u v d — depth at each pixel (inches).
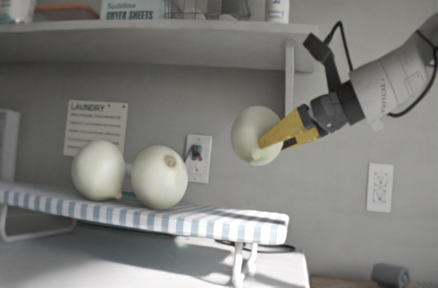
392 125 43.51
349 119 24.26
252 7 47.31
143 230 38.23
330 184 44.21
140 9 42.02
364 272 42.75
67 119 50.14
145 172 23.55
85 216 22.80
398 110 43.51
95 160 24.25
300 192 44.71
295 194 44.78
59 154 50.06
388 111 23.79
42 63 51.62
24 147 51.09
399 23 44.19
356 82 23.56
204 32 36.48
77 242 30.01
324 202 44.17
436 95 42.84
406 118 43.28
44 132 50.70
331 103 23.39
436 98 42.81
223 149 46.55
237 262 21.93
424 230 41.93
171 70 48.35
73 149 49.65
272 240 21.08
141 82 48.88
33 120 51.15
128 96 49.03
